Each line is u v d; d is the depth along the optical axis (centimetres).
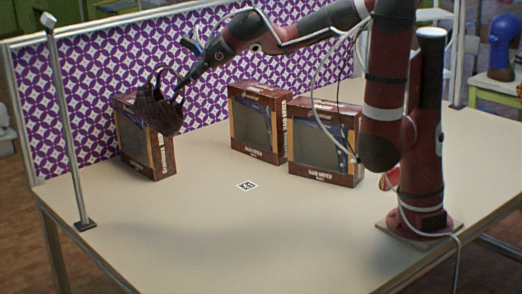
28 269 323.6
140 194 218.9
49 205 214.4
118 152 250.6
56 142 231.5
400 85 151.5
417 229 178.6
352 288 163.3
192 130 271.8
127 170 237.7
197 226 196.9
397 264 172.1
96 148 243.5
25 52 213.7
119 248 187.0
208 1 253.9
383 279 166.1
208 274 172.7
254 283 167.8
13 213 381.3
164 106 178.8
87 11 692.6
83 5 688.1
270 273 171.7
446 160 231.4
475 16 824.5
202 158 244.4
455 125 262.3
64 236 353.5
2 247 344.8
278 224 195.6
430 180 176.4
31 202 393.9
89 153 242.1
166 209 208.1
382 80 150.5
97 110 239.0
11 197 401.5
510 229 335.3
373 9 161.6
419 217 178.7
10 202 395.1
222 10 263.4
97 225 200.3
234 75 278.0
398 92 152.1
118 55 237.9
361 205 203.9
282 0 283.3
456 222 187.6
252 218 199.9
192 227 196.5
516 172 219.1
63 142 233.4
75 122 234.3
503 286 289.4
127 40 238.5
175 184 224.8
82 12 686.0
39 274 319.0
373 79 151.8
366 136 159.2
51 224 234.1
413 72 159.8
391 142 158.1
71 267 324.0
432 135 172.1
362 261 174.5
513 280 293.1
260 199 211.3
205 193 217.3
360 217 196.8
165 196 216.7
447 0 932.6
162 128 182.1
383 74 150.2
